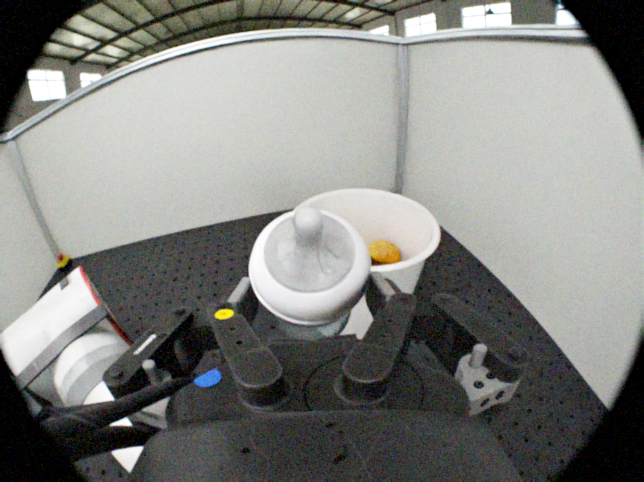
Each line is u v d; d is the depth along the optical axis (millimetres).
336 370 65
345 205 571
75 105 516
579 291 343
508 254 593
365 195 559
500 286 616
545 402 292
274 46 691
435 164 859
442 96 702
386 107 928
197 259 803
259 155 910
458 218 800
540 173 429
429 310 102
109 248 890
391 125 978
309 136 922
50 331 120
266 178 969
